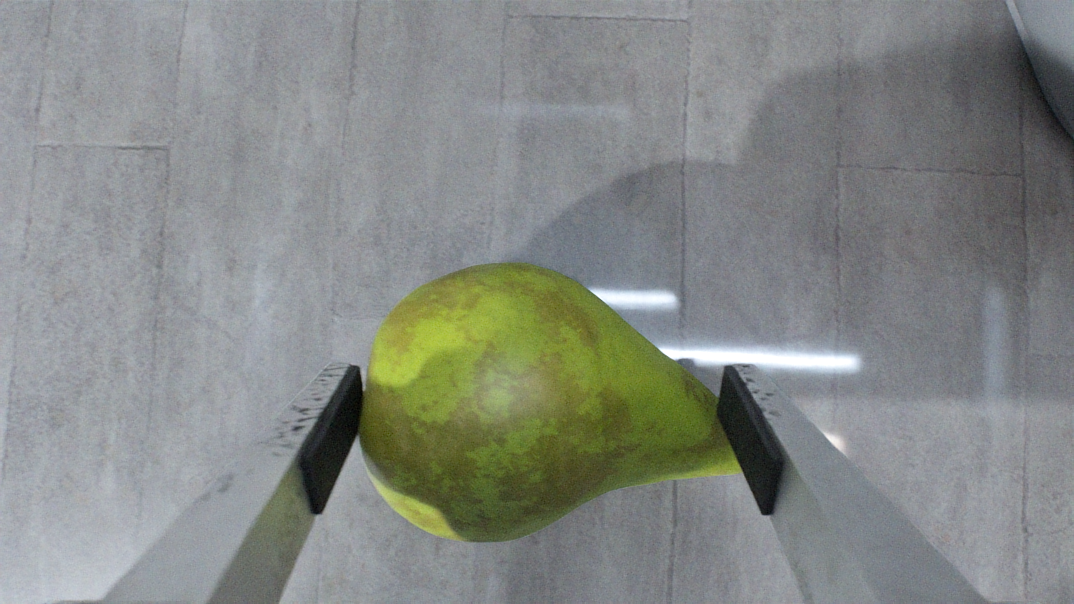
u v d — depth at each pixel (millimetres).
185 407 164
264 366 164
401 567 159
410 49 168
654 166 164
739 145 163
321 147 167
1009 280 159
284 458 100
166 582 76
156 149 169
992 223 160
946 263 159
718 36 166
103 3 172
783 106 164
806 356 159
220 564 79
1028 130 161
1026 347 157
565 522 158
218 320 165
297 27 170
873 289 160
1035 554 154
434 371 107
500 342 106
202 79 170
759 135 163
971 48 163
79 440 164
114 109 170
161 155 169
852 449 157
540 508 111
